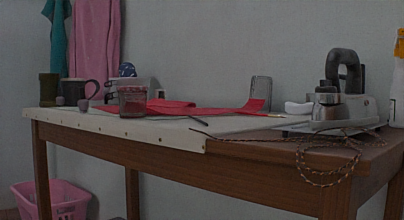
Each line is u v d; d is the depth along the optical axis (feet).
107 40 5.280
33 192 6.567
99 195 6.127
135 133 2.306
